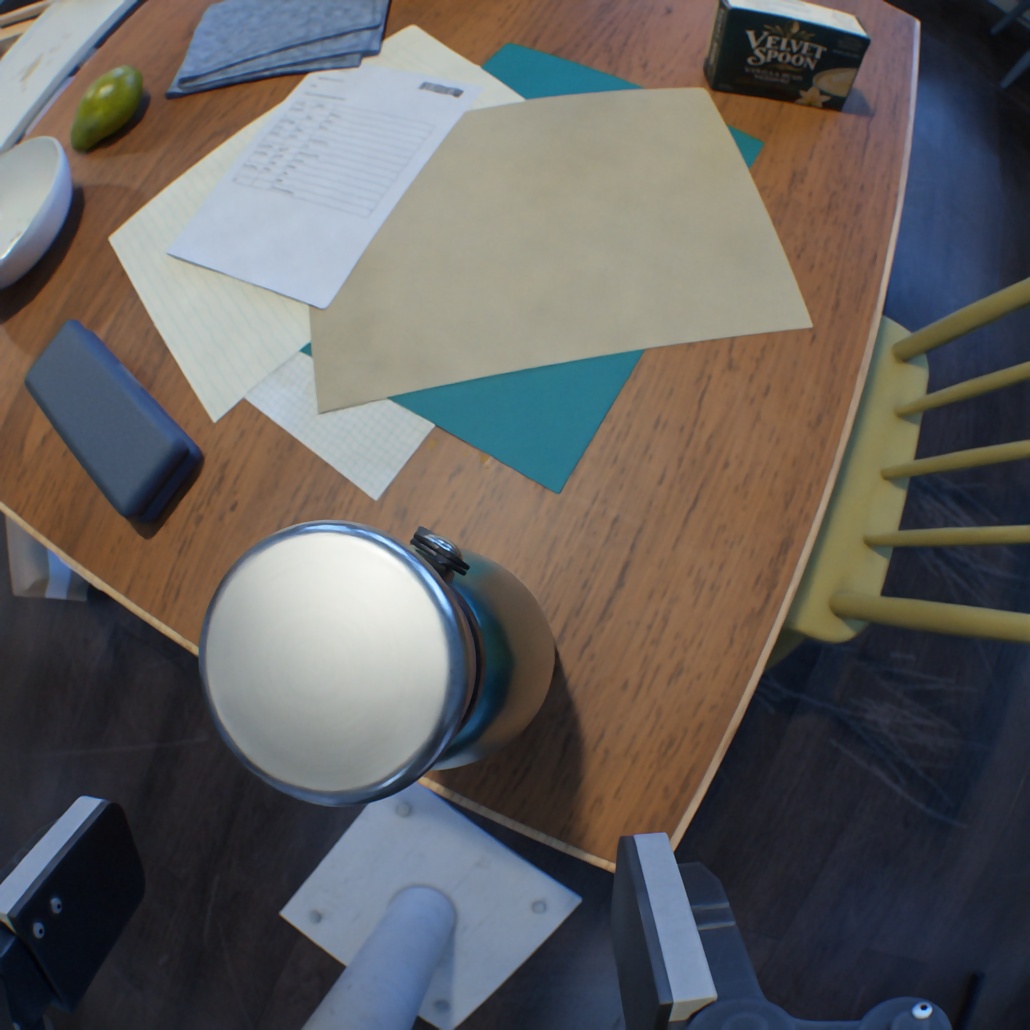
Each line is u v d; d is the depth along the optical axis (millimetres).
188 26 474
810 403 366
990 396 1087
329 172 414
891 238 381
